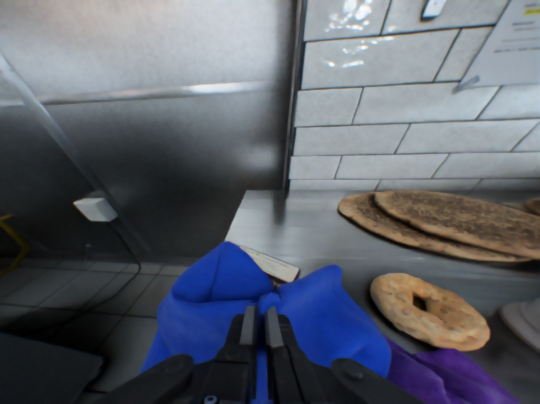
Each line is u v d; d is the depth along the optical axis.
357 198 0.456
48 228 1.074
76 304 0.958
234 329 0.077
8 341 0.387
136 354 0.728
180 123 0.571
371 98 0.393
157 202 0.832
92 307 0.878
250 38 0.419
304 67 0.367
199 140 0.604
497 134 0.420
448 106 0.391
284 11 0.385
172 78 0.488
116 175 0.742
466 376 0.126
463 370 0.128
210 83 0.488
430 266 0.238
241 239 0.314
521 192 0.487
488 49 0.324
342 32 0.328
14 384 0.398
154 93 0.516
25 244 1.070
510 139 0.425
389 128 0.432
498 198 0.453
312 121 0.437
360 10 0.308
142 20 0.415
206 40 0.429
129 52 0.458
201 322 0.104
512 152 0.446
